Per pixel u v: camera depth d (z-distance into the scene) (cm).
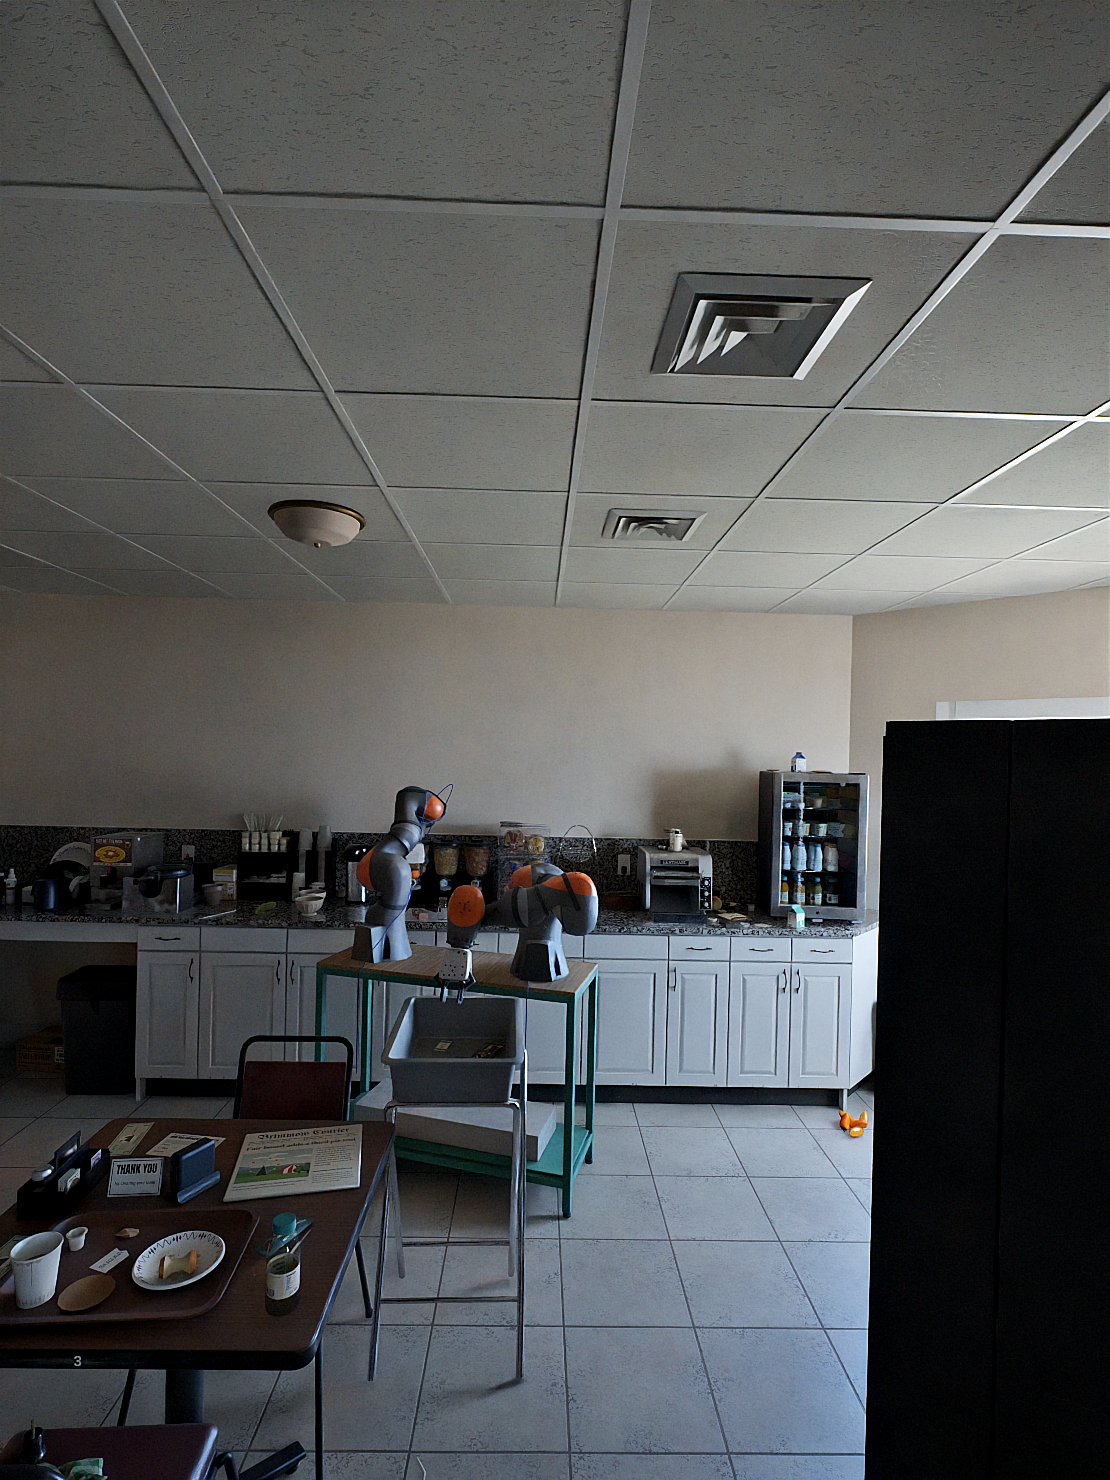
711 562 315.1
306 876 402.8
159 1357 119.7
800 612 417.4
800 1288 239.5
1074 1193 124.6
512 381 165.6
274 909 374.5
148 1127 189.5
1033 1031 129.0
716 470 214.1
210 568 346.5
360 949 305.2
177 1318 124.5
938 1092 139.6
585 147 101.3
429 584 369.1
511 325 143.9
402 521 267.5
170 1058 352.9
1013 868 131.5
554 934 290.9
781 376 158.1
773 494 232.4
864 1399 198.4
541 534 280.5
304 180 108.4
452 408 179.3
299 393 172.9
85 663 413.3
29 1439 129.5
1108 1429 121.0
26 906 368.0
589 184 107.8
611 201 110.6
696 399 171.8
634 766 419.3
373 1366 200.3
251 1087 221.3
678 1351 213.0
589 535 280.5
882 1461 145.8
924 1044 141.4
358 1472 175.1
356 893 391.7
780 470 212.5
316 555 318.7
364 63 89.7
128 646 413.7
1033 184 105.5
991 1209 133.2
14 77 92.7
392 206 112.7
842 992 358.6
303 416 185.5
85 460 217.7
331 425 190.3
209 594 406.3
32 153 104.6
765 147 100.6
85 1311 127.2
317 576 357.5
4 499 254.5
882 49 86.4
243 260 126.5
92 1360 119.5
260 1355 120.0
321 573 351.3
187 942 352.7
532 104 94.8
